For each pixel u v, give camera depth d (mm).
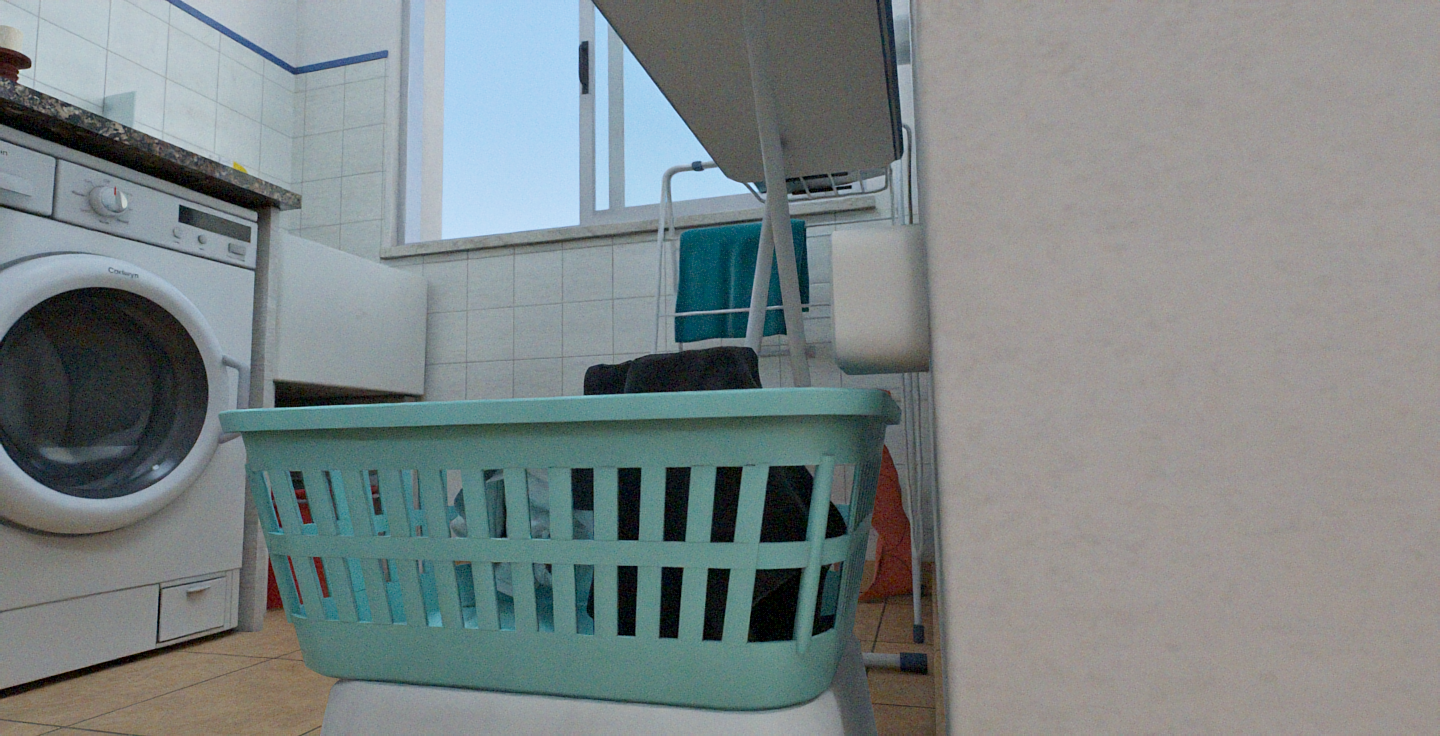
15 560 1125
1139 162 312
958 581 317
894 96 1106
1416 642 271
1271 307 294
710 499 359
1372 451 280
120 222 1293
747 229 1646
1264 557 287
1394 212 285
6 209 1136
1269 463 289
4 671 1107
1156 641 294
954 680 314
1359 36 294
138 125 1933
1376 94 291
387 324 1991
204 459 1374
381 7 2361
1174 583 294
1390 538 276
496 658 401
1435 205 282
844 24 897
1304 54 299
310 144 2384
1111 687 297
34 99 1134
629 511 445
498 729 390
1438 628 270
